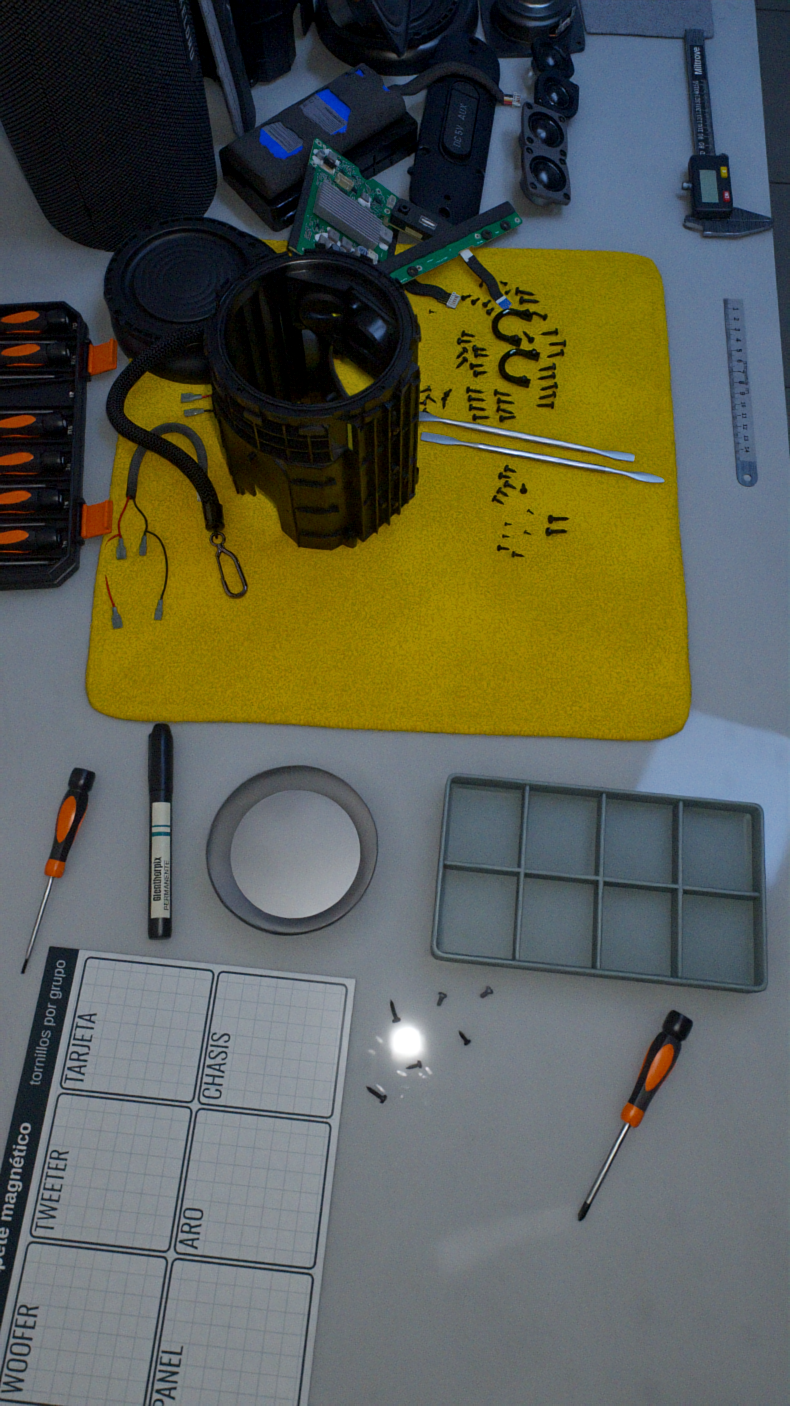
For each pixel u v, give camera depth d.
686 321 0.776
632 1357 0.539
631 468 0.725
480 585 0.692
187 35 0.687
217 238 0.767
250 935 0.613
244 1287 0.547
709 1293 0.549
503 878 0.623
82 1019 0.594
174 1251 0.552
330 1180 0.565
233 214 0.809
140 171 0.728
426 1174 0.569
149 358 0.717
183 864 0.628
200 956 0.609
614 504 0.715
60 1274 0.548
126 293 0.749
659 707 0.662
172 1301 0.544
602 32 0.879
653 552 0.702
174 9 0.661
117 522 0.706
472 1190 0.566
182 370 0.738
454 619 0.683
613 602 0.688
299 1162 0.568
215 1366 0.534
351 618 0.683
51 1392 0.529
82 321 0.752
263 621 0.681
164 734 0.642
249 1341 0.538
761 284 0.788
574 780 0.649
